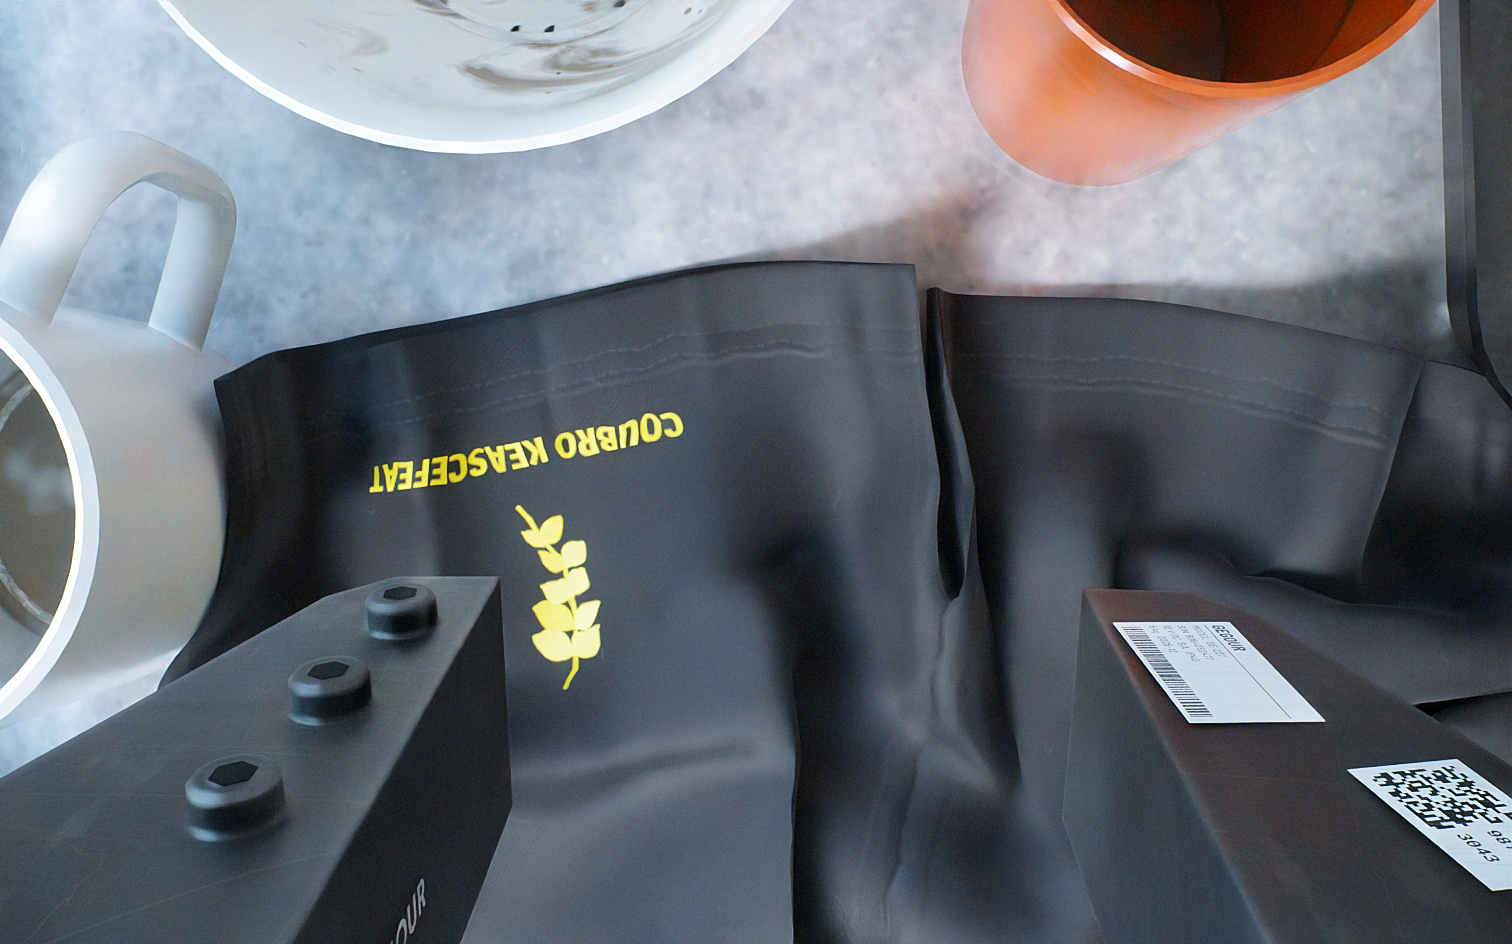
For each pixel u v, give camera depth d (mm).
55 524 299
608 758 284
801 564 296
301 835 84
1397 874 81
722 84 299
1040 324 295
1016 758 291
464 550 297
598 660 295
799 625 286
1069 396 295
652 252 300
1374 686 105
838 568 297
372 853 88
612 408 299
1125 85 205
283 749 94
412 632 112
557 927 296
